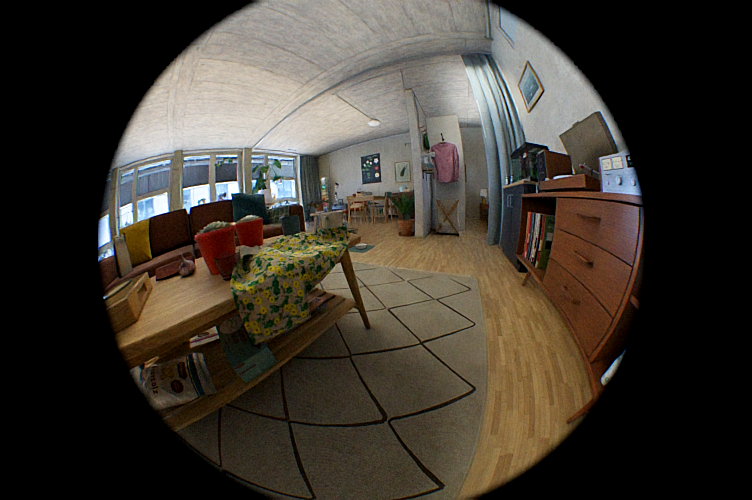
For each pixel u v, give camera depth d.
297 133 3.849
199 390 0.114
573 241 0.266
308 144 4.923
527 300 0.631
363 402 0.325
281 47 0.727
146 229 0.377
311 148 5.392
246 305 0.204
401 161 5.011
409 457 0.140
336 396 0.343
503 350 0.406
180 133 1.170
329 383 0.389
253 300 0.216
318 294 0.659
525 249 0.783
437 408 0.275
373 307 0.810
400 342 0.564
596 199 0.127
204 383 0.144
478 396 0.270
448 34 0.600
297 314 0.289
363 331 0.640
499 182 1.461
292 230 0.636
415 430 0.220
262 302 0.230
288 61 1.072
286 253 0.378
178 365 0.120
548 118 0.475
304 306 0.299
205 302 0.159
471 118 2.992
